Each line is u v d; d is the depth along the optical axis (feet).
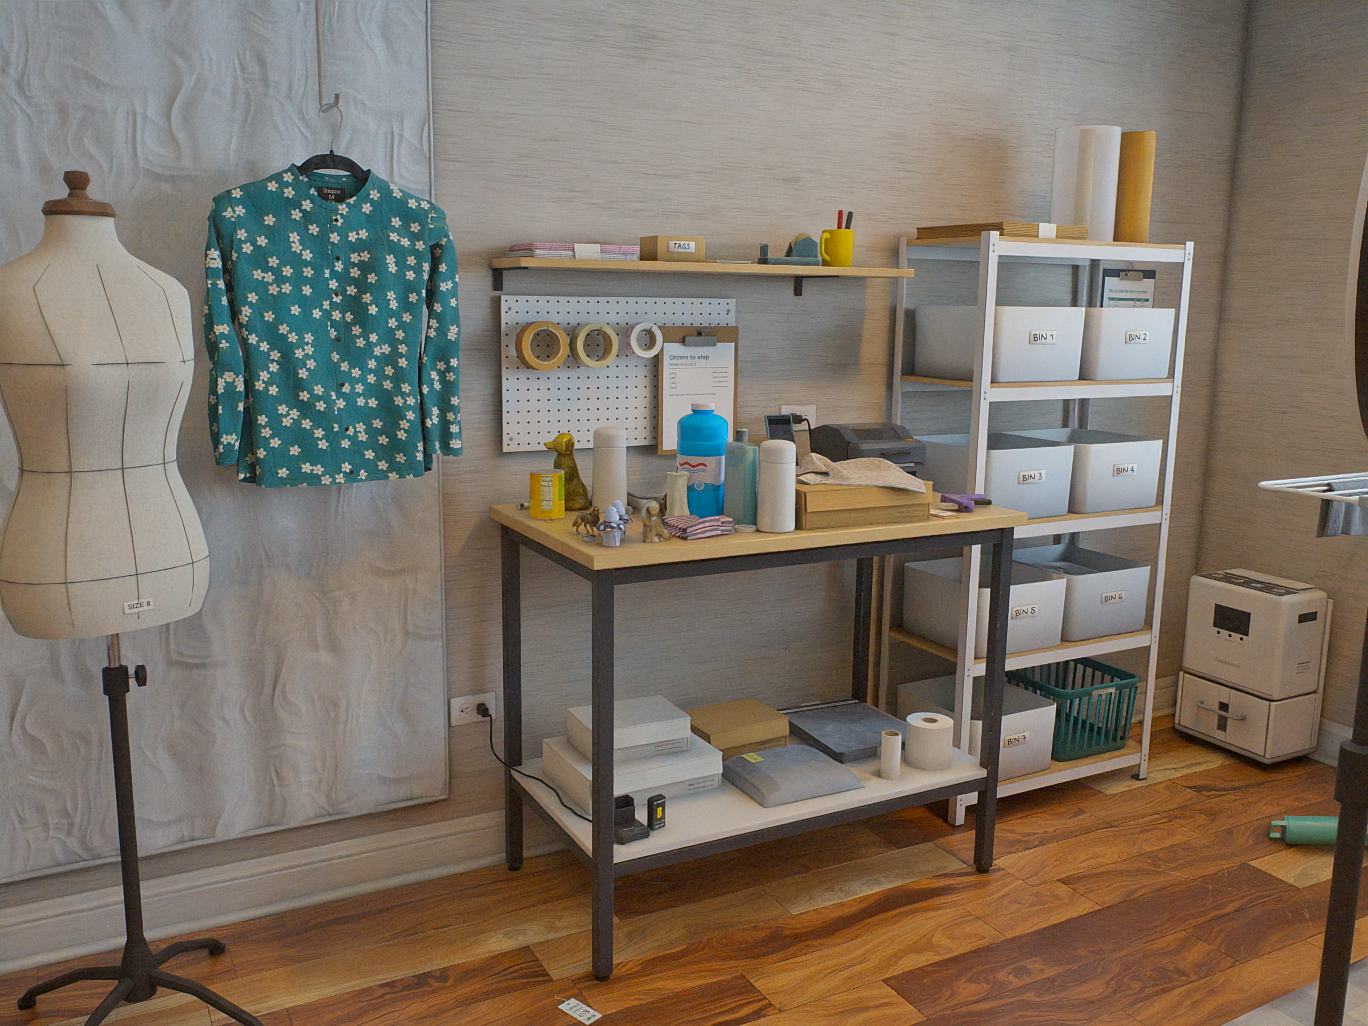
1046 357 9.829
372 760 8.839
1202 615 12.003
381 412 8.050
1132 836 10.105
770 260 9.317
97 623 6.471
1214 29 11.849
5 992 7.631
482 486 8.968
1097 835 10.115
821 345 10.225
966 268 10.845
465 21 8.340
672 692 10.084
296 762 8.554
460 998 7.634
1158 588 10.961
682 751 8.802
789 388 10.141
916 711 10.774
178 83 7.493
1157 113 11.667
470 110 8.459
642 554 7.370
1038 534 10.125
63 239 6.325
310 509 8.336
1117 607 10.765
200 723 8.195
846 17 9.806
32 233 7.261
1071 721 10.752
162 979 7.219
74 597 6.372
